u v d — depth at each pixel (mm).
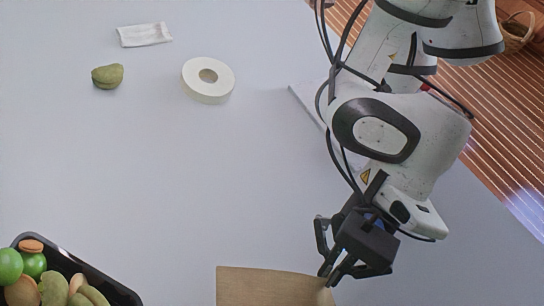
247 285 790
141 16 1430
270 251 908
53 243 853
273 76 1261
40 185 994
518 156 2085
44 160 1040
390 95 690
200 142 1092
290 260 896
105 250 897
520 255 920
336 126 693
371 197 693
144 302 831
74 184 999
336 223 752
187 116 1148
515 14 2570
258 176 1030
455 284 875
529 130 2197
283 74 1268
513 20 2658
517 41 2509
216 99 1162
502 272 894
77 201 970
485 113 2265
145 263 882
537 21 2545
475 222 969
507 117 2252
